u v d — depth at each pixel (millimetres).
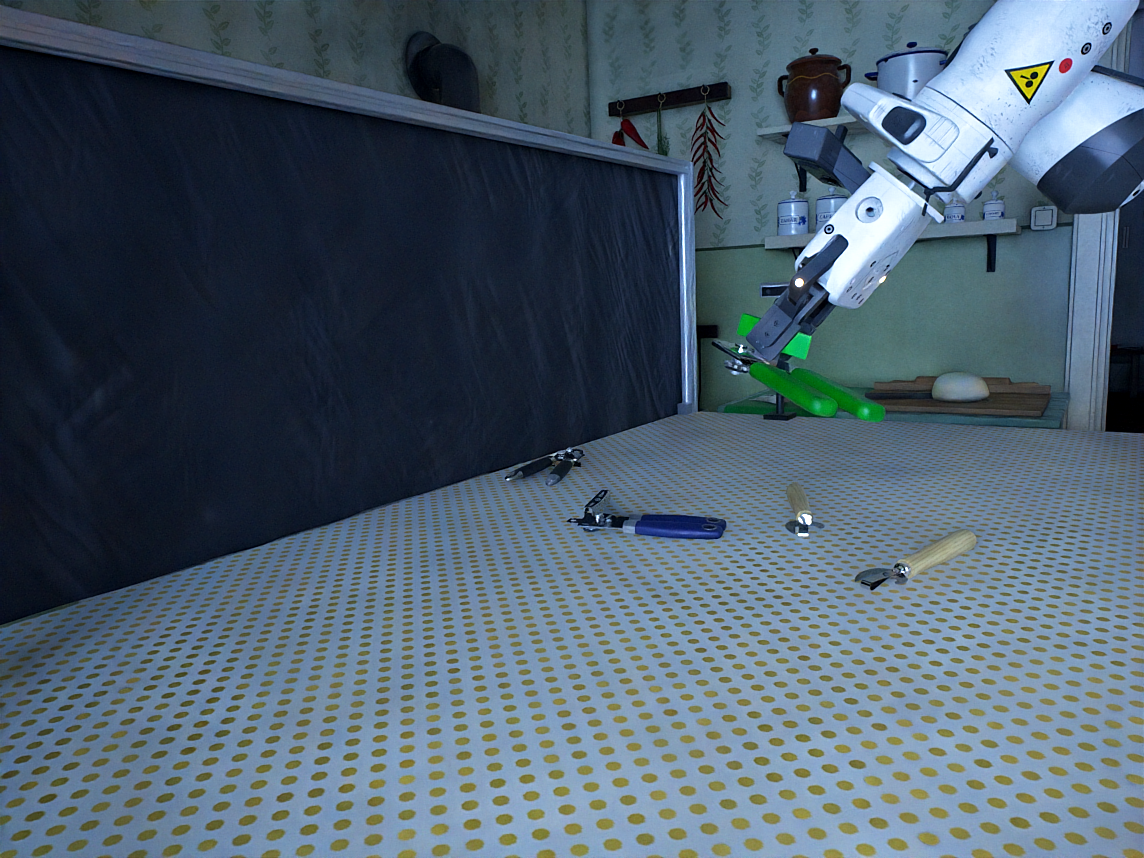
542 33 3000
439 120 1305
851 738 587
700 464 1504
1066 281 2533
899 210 645
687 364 2105
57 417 907
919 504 1178
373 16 2324
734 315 3118
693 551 1014
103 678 735
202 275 1037
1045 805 504
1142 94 654
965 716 609
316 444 1194
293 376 1158
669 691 666
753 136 2970
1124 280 8093
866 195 655
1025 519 1085
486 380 1499
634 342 1924
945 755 561
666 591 885
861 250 657
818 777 542
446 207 1377
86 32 870
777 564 954
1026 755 557
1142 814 492
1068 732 582
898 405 2355
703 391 3236
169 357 1002
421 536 1128
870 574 881
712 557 989
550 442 1675
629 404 1923
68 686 722
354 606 881
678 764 564
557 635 784
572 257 1687
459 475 1448
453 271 1400
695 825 500
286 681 714
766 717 620
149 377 981
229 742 618
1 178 851
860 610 812
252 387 1098
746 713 627
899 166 673
